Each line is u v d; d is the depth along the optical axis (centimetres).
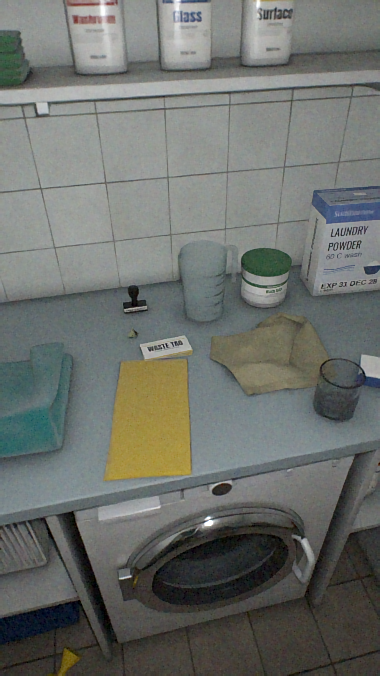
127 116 96.4
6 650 132.9
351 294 117.4
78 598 106.1
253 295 111.5
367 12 94.2
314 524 111.0
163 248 117.7
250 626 136.8
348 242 108.2
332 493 103.2
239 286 121.5
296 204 118.1
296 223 121.7
